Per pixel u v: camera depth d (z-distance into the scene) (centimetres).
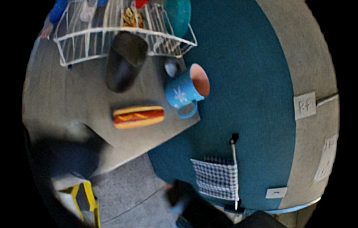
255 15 18.6
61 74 11.0
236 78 32.0
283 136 22.2
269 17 15.0
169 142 72.1
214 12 28.7
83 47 15.4
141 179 101.4
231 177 34.0
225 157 42.3
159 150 87.2
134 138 25.0
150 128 28.7
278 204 20.7
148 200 99.8
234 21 25.2
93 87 18.5
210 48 35.7
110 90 21.9
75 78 14.6
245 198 36.3
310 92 10.9
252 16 19.6
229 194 35.5
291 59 14.9
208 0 27.8
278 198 21.6
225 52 32.1
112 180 78.3
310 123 12.2
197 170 48.1
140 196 94.7
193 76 34.1
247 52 26.3
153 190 108.0
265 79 24.4
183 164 66.7
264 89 25.5
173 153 72.0
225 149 41.6
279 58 18.4
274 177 24.9
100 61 19.8
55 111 9.9
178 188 5.6
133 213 81.6
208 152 49.0
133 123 22.6
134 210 83.9
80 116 15.6
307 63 9.5
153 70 32.1
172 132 33.9
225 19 27.1
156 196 108.5
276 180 24.0
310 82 10.3
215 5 27.0
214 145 45.5
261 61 23.7
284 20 10.8
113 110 22.0
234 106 35.1
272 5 11.2
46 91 7.1
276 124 24.0
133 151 24.1
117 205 72.6
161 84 33.7
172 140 68.7
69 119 13.2
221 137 42.0
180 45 45.5
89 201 41.3
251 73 27.6
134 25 23.3
